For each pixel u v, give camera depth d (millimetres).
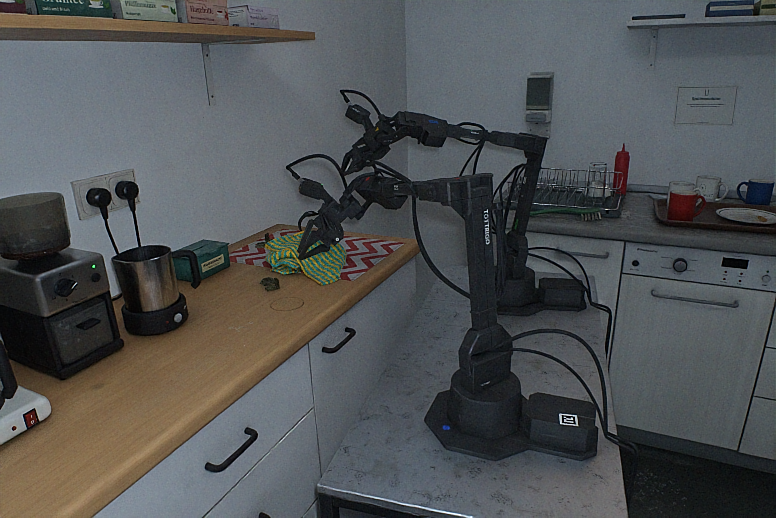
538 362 1143
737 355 1648
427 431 939
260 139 1566
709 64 1902
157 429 723
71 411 767
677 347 1724
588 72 2092
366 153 1251
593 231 1704
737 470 1799
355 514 1350
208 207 1409
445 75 2349
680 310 1682
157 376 853
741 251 1532
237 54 1433
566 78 2135
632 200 2012
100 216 1122
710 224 1617
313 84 1775
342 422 1221
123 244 1183
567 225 1739
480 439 900
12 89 927
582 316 1342
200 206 1382
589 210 1755
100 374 863
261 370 887
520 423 936
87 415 757
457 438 905
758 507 1640
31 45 946
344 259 1306
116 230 1162
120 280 969
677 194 1675
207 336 980
